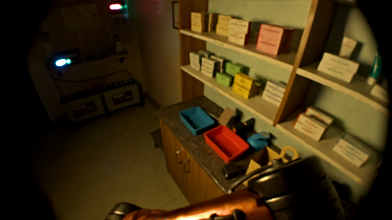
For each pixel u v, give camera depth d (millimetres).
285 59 580
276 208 152
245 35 690
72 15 1706
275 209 153
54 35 1741
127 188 1555
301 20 628
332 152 530
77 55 1798
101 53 2187
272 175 162
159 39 1821
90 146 1960
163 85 2175
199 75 1015
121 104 2461
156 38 1878
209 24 941
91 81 2313
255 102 780
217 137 990
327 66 483
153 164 1808
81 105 2095
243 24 683
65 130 2159
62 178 1560
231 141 967
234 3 863
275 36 587
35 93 2968
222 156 847
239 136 998
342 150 511
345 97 587
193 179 1075
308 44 480
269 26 593
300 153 835
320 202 138
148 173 1711
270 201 158
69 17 1696
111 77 2471
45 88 1955
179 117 1143
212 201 200
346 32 512
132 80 2489
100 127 2257
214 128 973
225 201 187
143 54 2442
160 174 1710
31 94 2933
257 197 169
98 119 2399
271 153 704
